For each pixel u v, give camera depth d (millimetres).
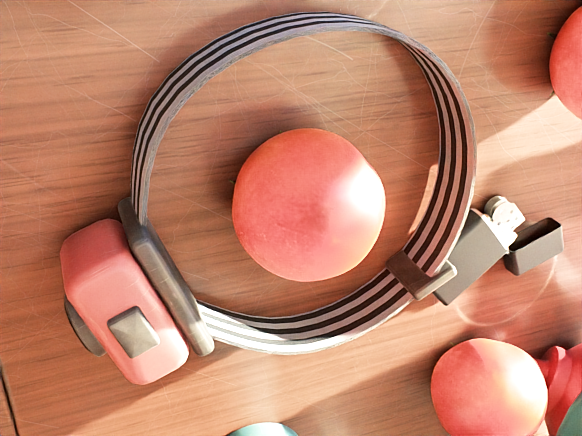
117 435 295
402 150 282
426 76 267
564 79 267
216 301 282
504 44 277
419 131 281
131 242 218
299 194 221
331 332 288
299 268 231
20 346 258
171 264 244
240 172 240
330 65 253
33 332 257
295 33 214
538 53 286
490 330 356
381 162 281
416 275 290
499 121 295
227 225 268
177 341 238
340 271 238
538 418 317
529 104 296
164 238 260
